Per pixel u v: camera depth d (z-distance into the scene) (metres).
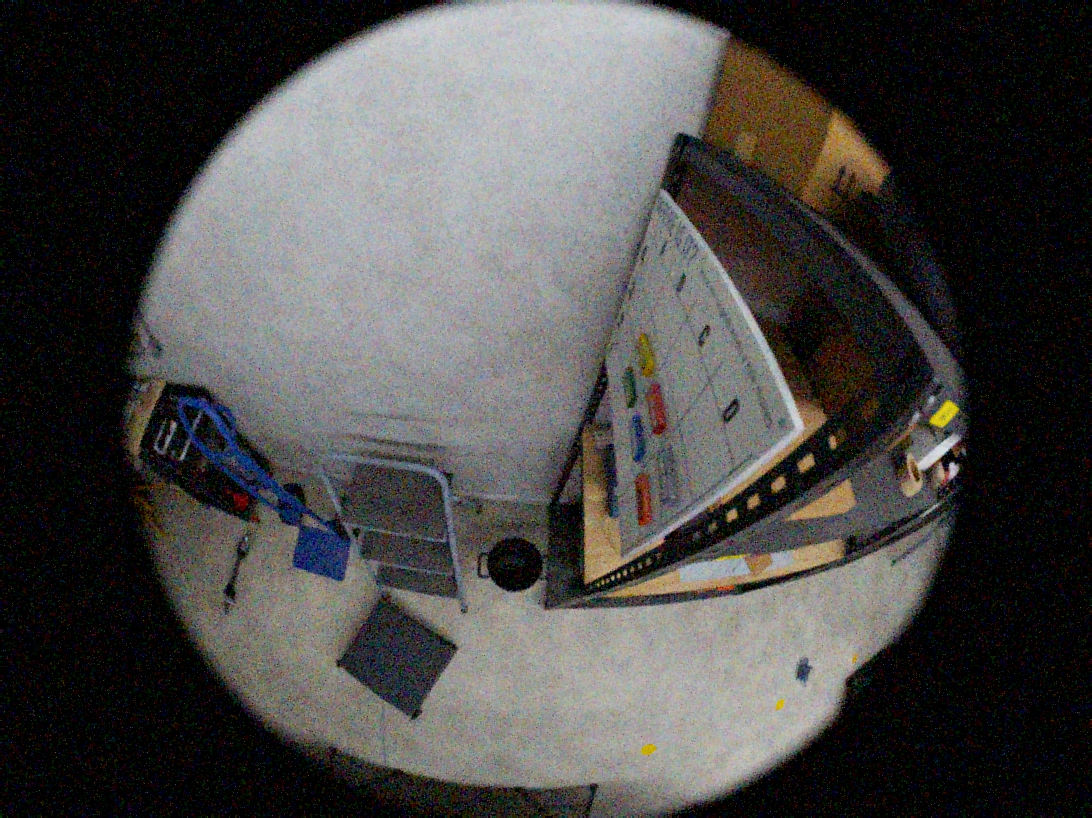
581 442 1.167
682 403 0.410
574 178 0.545
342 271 0.705
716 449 0.321
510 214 0.615
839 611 1.559
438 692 1.244
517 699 1.281
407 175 0.525
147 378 0.967
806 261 0.208
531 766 1.029
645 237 0.572
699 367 0.371
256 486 1.105
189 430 0.717
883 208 0.131
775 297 0.721
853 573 1.740
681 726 1.190
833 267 0.177
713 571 0.920
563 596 1.144
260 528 1.525
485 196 0.579
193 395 1.066
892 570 1.713
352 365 0.998
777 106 0.201
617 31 0.269
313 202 0.533
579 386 1.065
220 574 1.251
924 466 0.538
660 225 0.496
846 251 0.158
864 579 1.697
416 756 0.967
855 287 0.156
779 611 1.609
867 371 0.454
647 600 1.595
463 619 1.503
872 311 0.143
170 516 1.285
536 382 1.055
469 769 0.972
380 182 0.529
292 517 1.487
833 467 0.178
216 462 0.889
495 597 1.596
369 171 0.502
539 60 0.338
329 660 1.204
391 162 0.495
